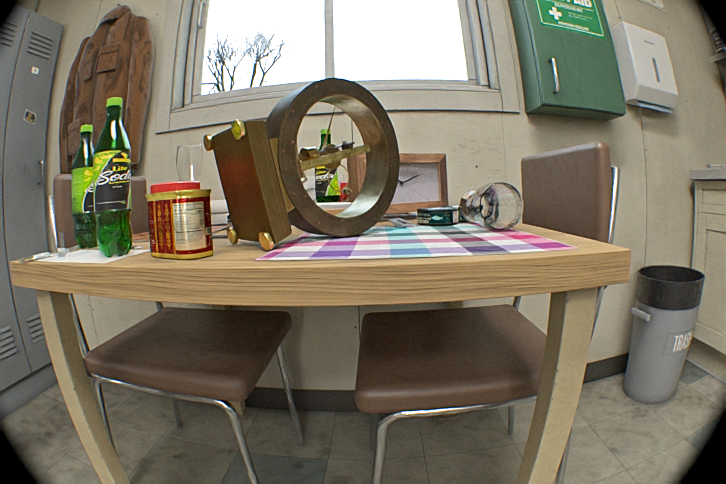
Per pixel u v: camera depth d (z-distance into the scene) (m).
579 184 0.645
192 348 0.759
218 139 0.509
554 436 0.421
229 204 0.547
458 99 1.205
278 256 0.432
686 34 1.107
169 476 0.843
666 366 0.936
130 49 1.146
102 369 0.643
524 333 0.779
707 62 1.110
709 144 1.160
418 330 0.868
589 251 0.368
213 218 1.020
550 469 0.427
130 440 0.982
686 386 0.964
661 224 1.216
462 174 1.240
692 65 1.125
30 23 0.940
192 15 1.291
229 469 0.938
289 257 0.423
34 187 1.203
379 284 0.370
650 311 1.012
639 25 1.133
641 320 1.062
